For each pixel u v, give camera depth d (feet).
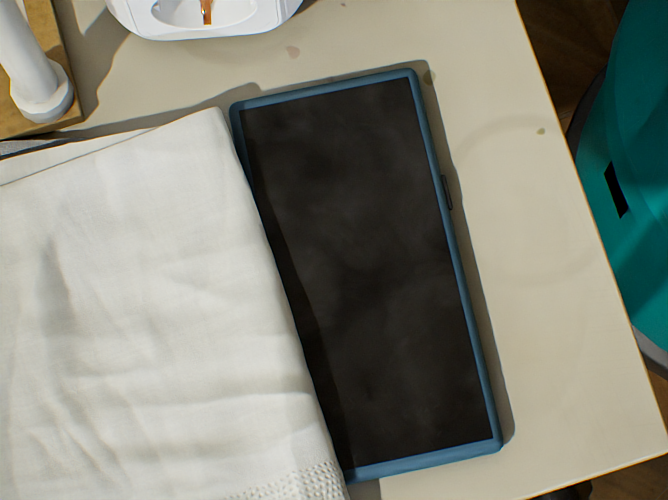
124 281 1.794
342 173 1.837
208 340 1.763
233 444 1.730
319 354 1.785
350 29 1.915
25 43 1.651
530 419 1.798
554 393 1.805
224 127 1.818
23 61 1.681
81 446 1.748
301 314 1.796
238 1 1.845
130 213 1.813
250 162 1.841
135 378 1.764
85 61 1.906
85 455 1.745
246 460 1.725
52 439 1.750
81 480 1.738
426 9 1.922
